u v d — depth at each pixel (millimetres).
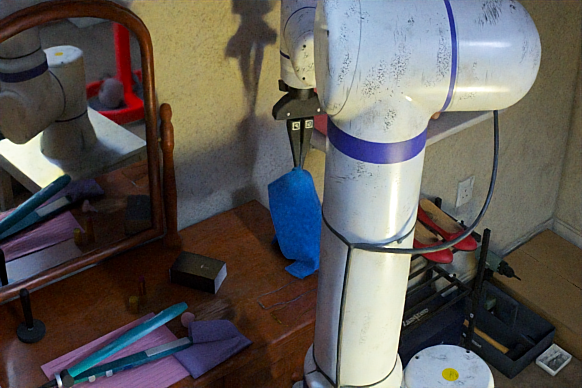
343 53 861
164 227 1927
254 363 1602
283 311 1676
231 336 1578
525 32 885
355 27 863
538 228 3193
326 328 1103
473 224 990
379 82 876
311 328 1679
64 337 1593
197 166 1924
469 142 2634
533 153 2955
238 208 2014
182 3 1727
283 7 1560
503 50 877
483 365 1258
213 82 1862
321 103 934
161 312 1531
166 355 1538
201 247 1870
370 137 919
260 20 1883
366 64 866
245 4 1837
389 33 865
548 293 2830
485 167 2757
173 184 1800
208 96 1868
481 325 2824
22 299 1548
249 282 1760
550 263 2988
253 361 1597
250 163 2031
